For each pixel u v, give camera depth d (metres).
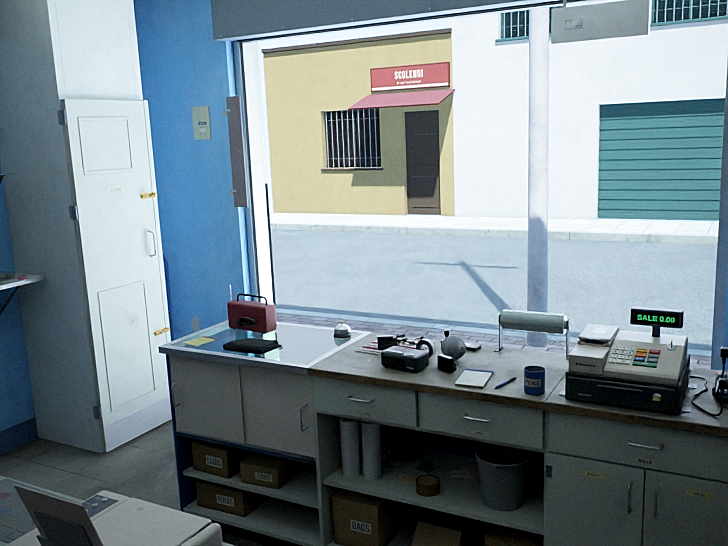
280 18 4.320
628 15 3.431
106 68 4.197
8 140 4.192
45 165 4.080
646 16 3.395
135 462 4.185
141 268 4.473
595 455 2.383
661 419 2.241
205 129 4.894
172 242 5.254
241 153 4.777
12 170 4.226
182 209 5.147
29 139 4.103
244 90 4.822
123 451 4.340
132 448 4.377
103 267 4.211
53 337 4.336
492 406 2.529
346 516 3.023
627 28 3.444
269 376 3.035
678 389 2.242
